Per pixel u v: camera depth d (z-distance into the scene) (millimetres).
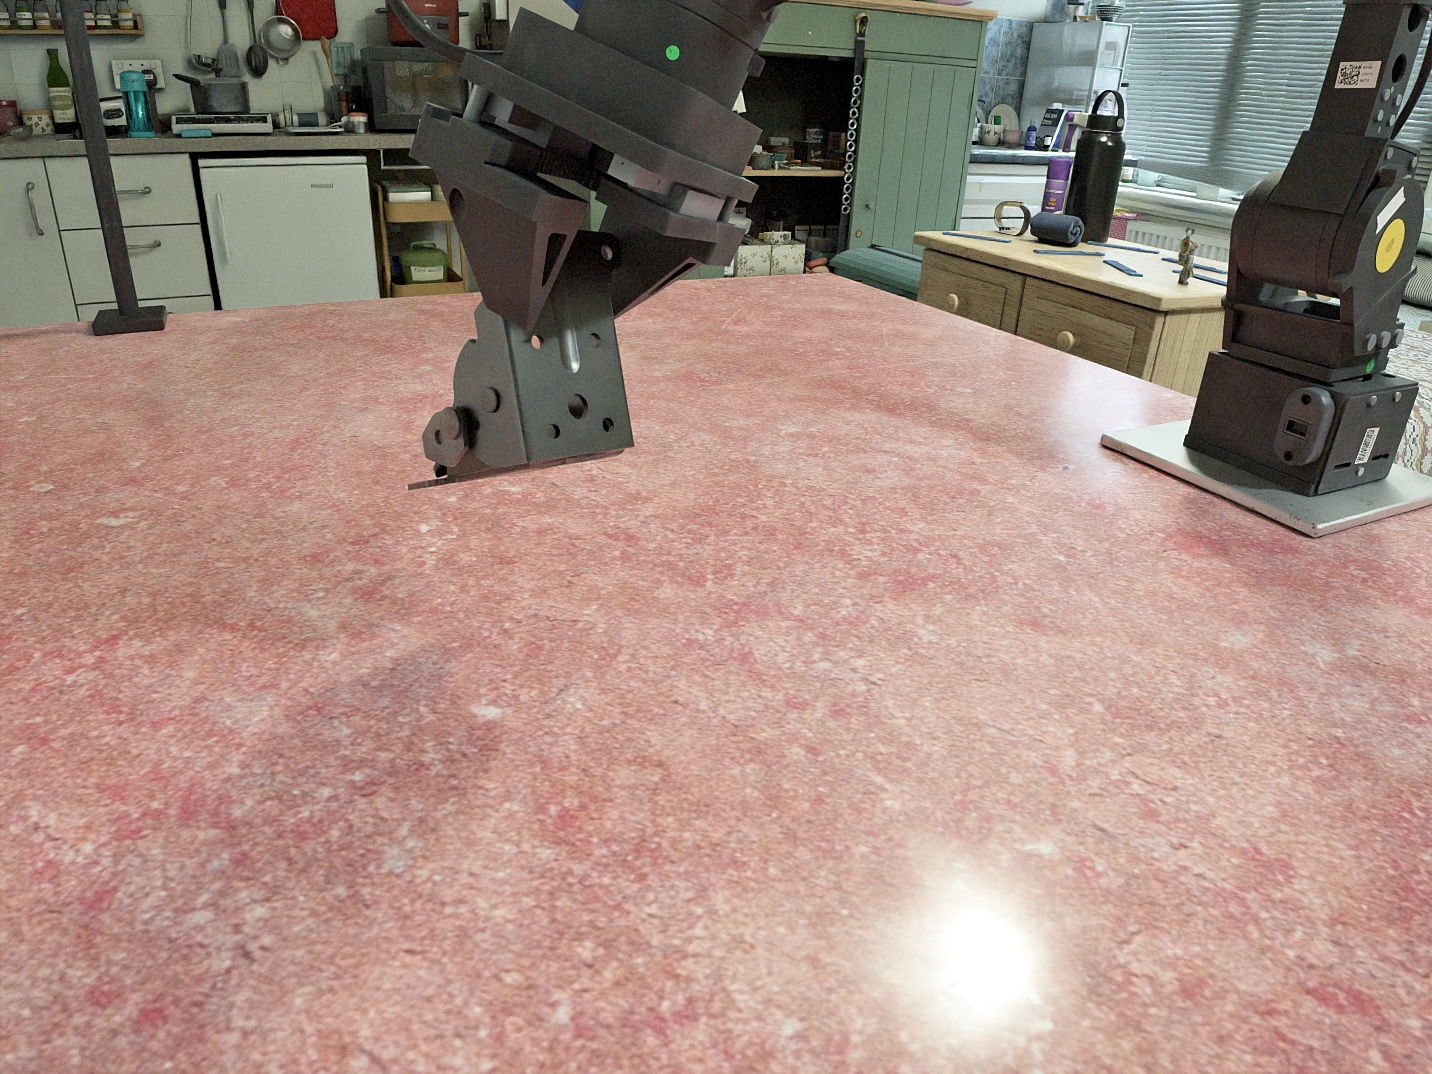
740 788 314
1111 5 3814
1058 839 296
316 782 307
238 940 248
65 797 293
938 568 465
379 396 679
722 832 295
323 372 730
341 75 3111
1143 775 326
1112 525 521
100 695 343
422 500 516
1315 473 545
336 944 249
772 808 305
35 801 291
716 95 285
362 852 280
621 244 348
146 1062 214
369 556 454
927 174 3345
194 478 532
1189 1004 240
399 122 2897
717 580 445
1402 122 541
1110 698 368
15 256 2516
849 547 483
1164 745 342
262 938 249
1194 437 616
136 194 2584
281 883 267
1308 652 404
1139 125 4041
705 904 268
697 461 584
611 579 442
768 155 3216
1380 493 560
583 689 362
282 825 288
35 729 323
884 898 272
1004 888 277
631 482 550
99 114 765
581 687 363
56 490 510
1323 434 532
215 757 316
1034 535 505
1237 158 3654
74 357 751
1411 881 281
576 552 466
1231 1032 233
